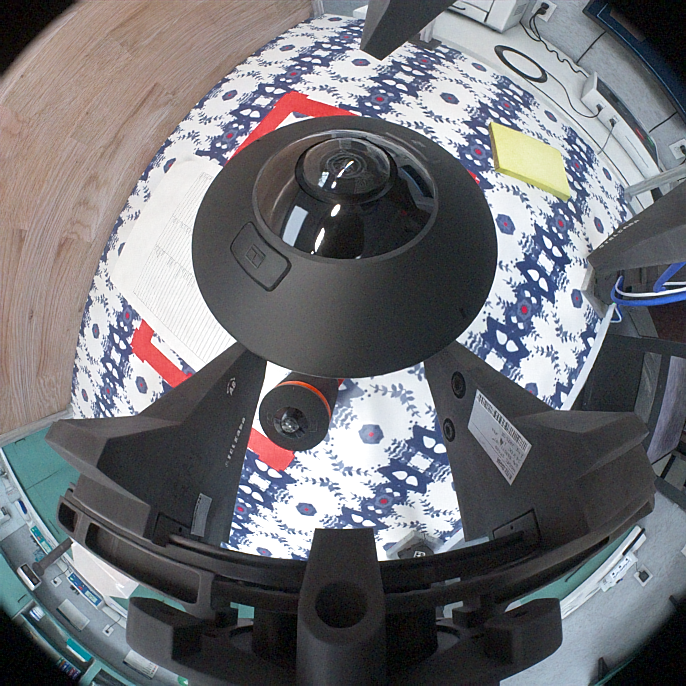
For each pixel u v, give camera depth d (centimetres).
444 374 8.0
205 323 36.1
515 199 30.7
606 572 30.5
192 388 6.2
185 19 11.1
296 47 29.1
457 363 7.1
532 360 33.2
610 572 29.1
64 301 31.5
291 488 38.1
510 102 27.7
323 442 36.7
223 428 6.8
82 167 20.2
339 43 28.4
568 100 27.7
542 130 27.8
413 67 28.5
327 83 30.4
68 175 18.4
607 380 87.3
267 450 37.5
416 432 35.6
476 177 30.9
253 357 8.7
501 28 22.3
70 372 39.7
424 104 29.8
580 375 32.9
